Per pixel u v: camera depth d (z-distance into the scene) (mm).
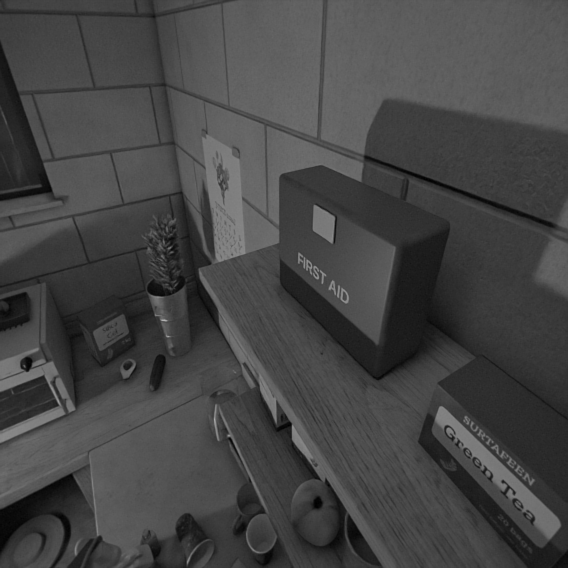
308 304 469
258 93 719
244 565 877
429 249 325
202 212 1341
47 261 1377
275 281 543
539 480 224
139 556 666
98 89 1232
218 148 999
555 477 223
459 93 354
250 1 656
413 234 309
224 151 963
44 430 1185
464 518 274
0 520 1663
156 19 1222
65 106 1201
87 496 1247
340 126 524
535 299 341
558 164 296
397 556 254
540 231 321
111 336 1403
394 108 429
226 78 837
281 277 520
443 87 368
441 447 298
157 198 1509
